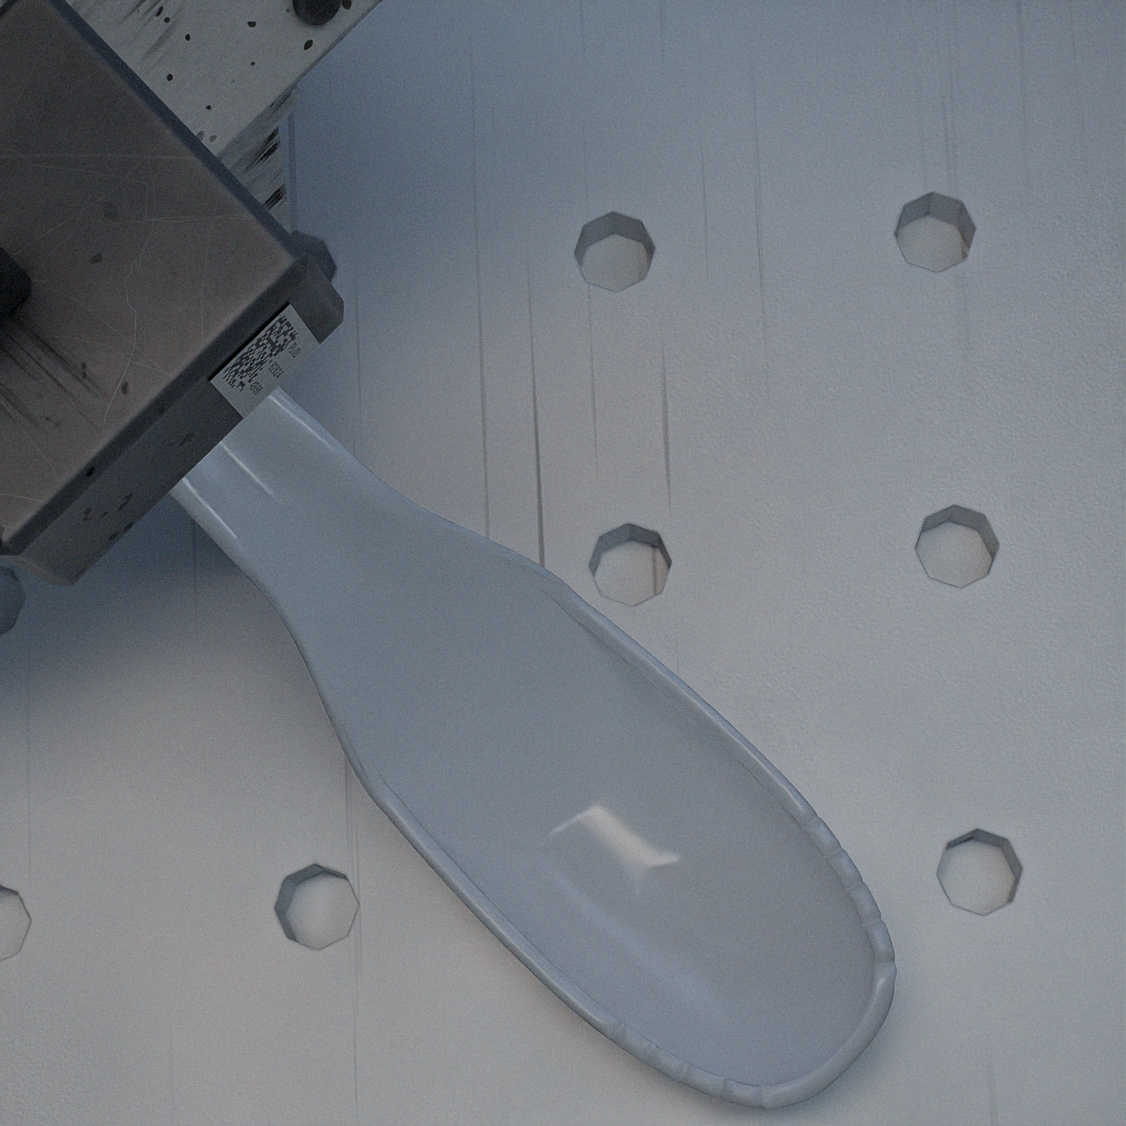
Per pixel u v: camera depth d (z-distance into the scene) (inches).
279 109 16.83
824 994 18.41
